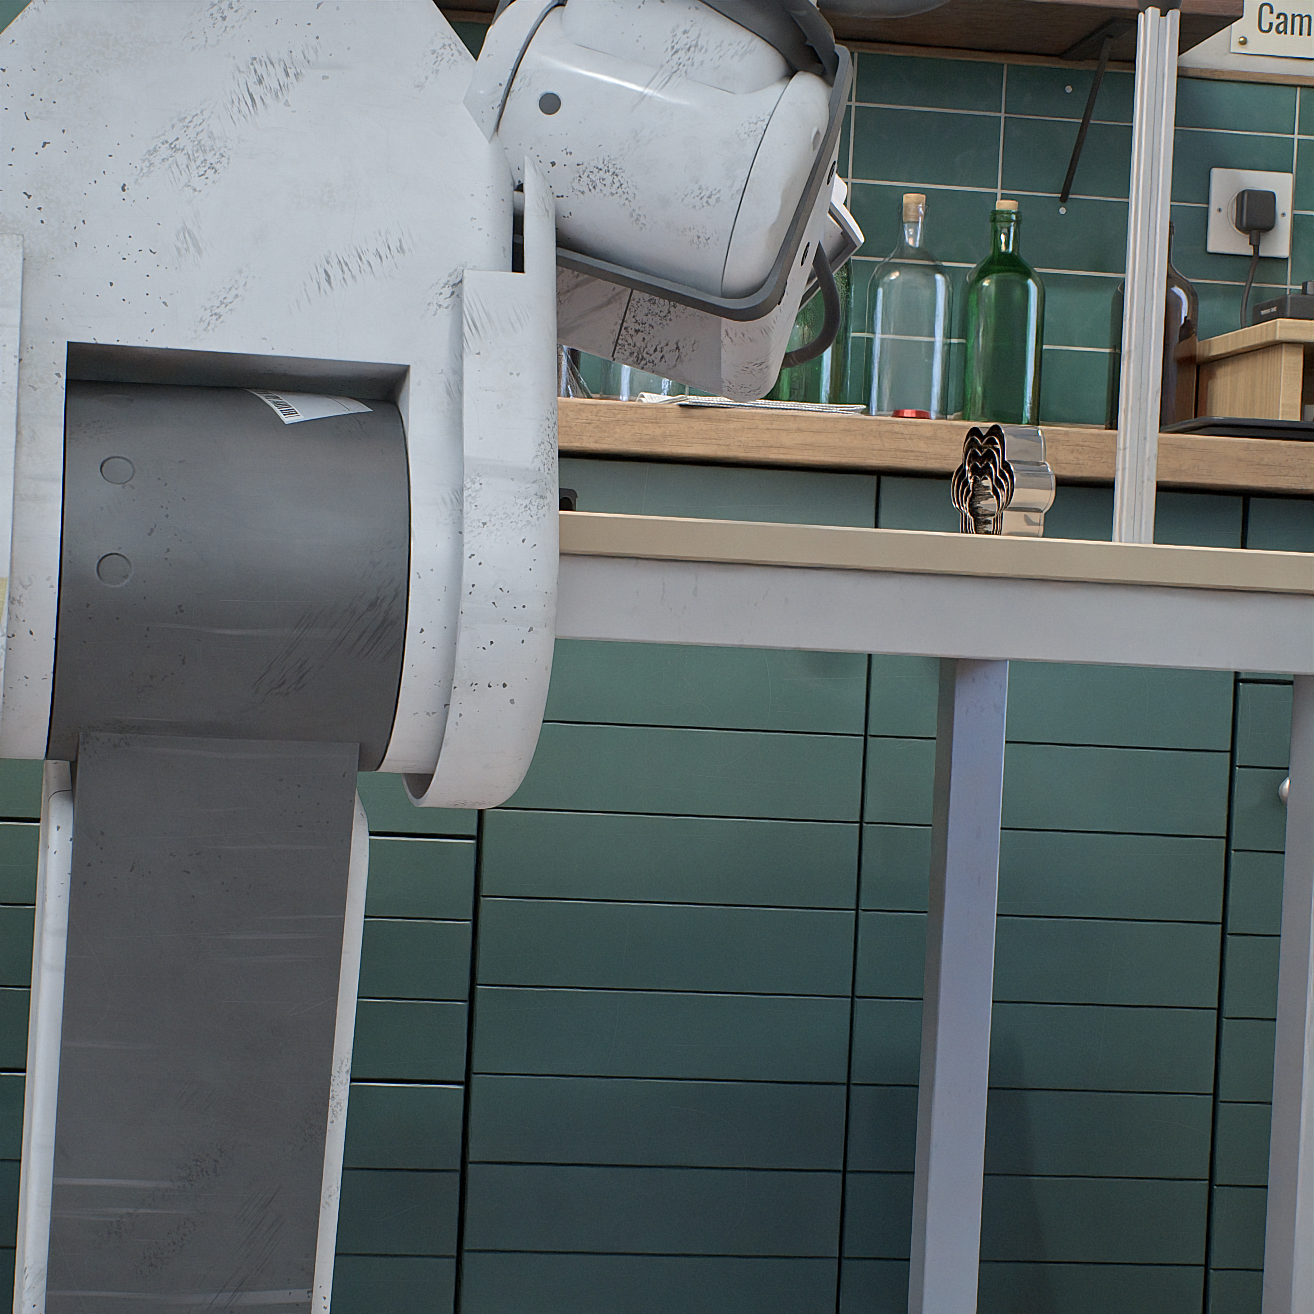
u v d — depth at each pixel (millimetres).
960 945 2154
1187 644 1475
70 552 977
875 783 2325
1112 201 2925
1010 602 1459
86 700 995
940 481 2329
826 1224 2325
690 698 2304
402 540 1004
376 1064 2275
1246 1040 2369
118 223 1006
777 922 2316
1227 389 2827
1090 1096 2352
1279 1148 1517
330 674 1005
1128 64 2920
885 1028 2329
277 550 992
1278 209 2939
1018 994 2343
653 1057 2304
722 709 2308
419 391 1025
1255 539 2364
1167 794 2357
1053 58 2910
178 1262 1068
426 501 1010
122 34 1013
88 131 1007
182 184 1013
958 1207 2157
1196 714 2359
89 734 1007
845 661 2320
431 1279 2283
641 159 1032
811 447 2286
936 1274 2155
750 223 1026
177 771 1017
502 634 1000
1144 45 1806
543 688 1014
